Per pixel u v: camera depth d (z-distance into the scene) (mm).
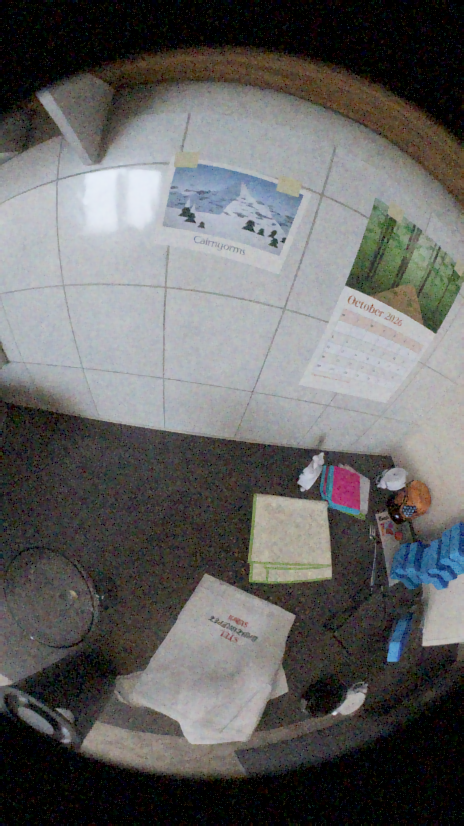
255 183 138
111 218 164
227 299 245
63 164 94
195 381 349
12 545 226
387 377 310
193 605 245
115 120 64
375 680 114
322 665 173
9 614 141
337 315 244
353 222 151
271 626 224
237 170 128
